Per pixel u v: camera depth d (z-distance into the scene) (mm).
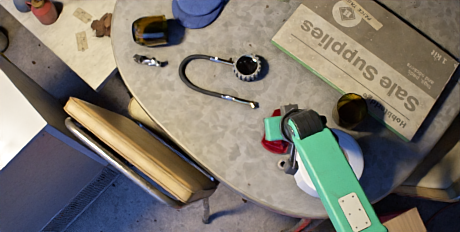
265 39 1268
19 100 1135
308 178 1067
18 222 1417
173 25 1283
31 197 1362
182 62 1240
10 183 1184
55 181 1425
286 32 1240
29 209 1415
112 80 2048
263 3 1296
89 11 1641
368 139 1194
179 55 1260
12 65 1501
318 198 1158
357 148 1082
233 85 1236
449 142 1303
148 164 1087
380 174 1171
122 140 1102
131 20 1289
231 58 1240
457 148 1215
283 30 1242
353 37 1235
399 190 1338
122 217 1897
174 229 1883
